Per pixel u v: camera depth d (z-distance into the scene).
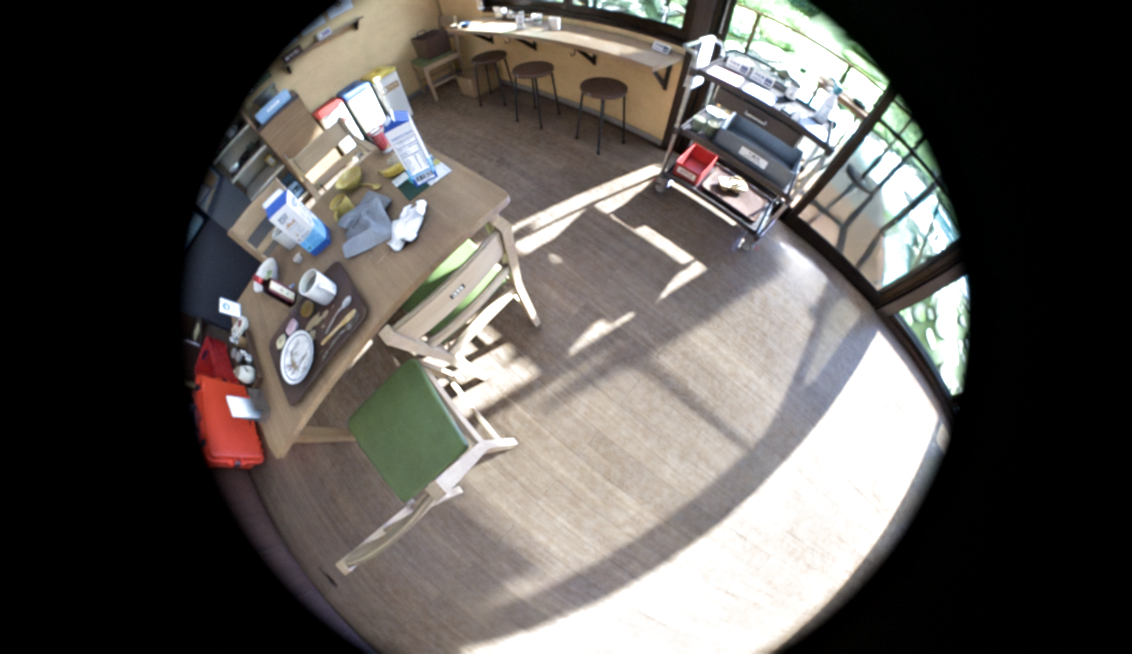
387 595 0.873
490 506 1.094
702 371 1.299
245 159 1.091
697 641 0.790
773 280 1.470
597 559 1.006
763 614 0.806
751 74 0.913
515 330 1.379
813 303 1.419
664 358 1.324
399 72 1.949
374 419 0.803
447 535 1.034
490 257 0.668
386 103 1.829
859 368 1.265
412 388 0.843
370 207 0.709
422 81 2.228
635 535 1.044
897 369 1.242
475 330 0.974
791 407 1.216
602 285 1.458
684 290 1.446
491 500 1.104
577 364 1.320
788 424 1.187
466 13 1.619
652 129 1.786
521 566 0.993
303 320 0.632
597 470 1.154
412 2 1.402
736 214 1.432
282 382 0.558
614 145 1.853
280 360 0.589
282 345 0.592
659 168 1.769
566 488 1.127
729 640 0.765
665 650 0.784
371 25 1.326
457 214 0.744
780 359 1.307
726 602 0.873
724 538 1.011
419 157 0.703
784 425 1.187
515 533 1.051
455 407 0.890
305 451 1.127
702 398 1.254
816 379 1.260
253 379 0.555
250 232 0.832
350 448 1.157
